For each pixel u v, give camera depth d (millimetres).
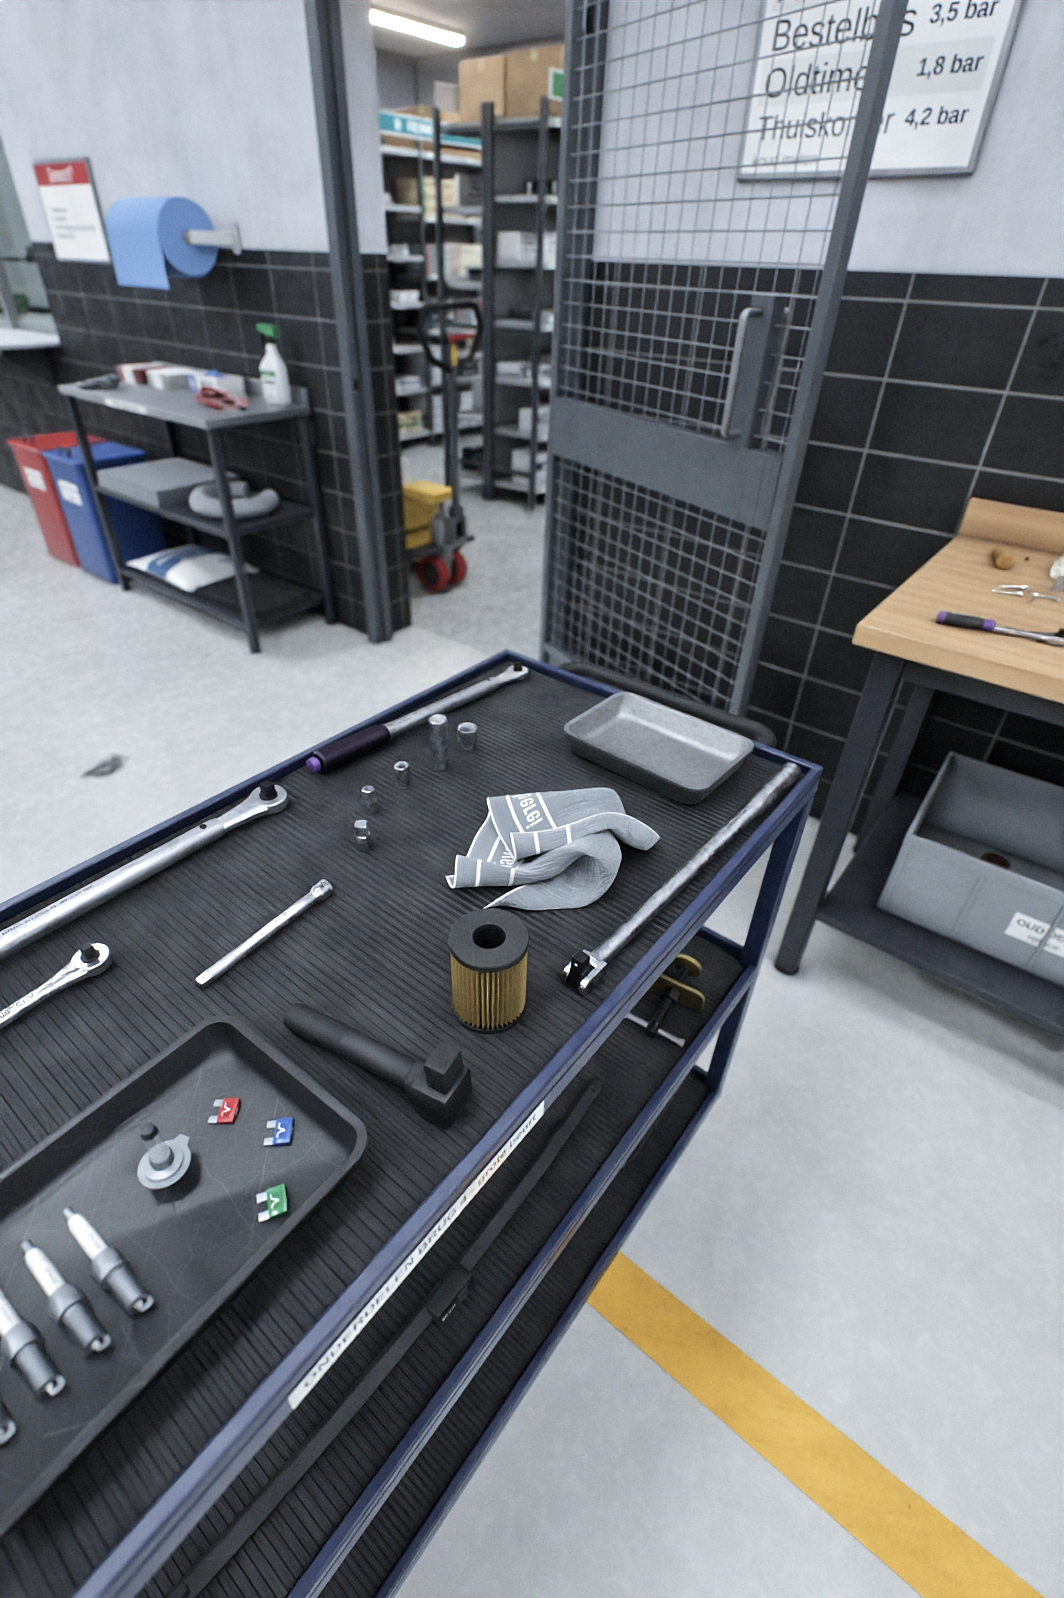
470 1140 547
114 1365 430
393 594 3287
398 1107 567
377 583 3137
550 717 1047
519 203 4420
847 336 1712
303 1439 679
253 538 3579
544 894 750
